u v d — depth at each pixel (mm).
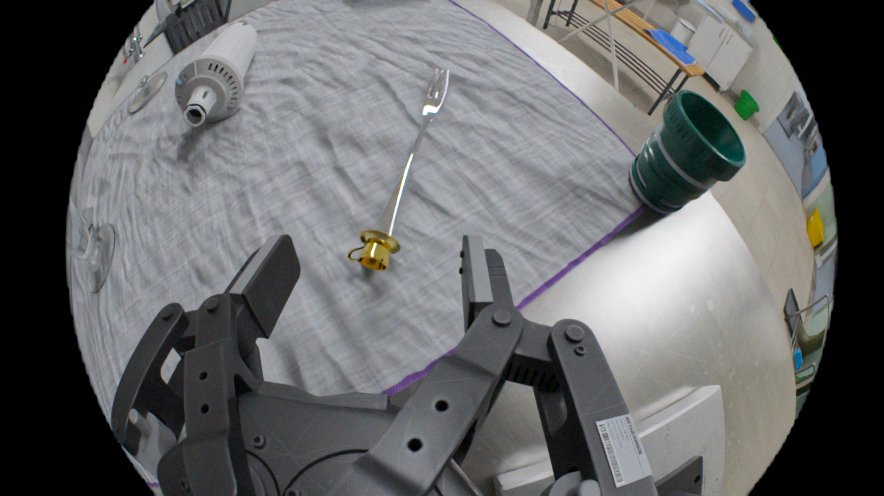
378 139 184
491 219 167
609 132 206
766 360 142
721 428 109
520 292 152
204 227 151
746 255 177
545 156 190
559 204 175
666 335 148
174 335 65
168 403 57
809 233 1437
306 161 175
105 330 113
